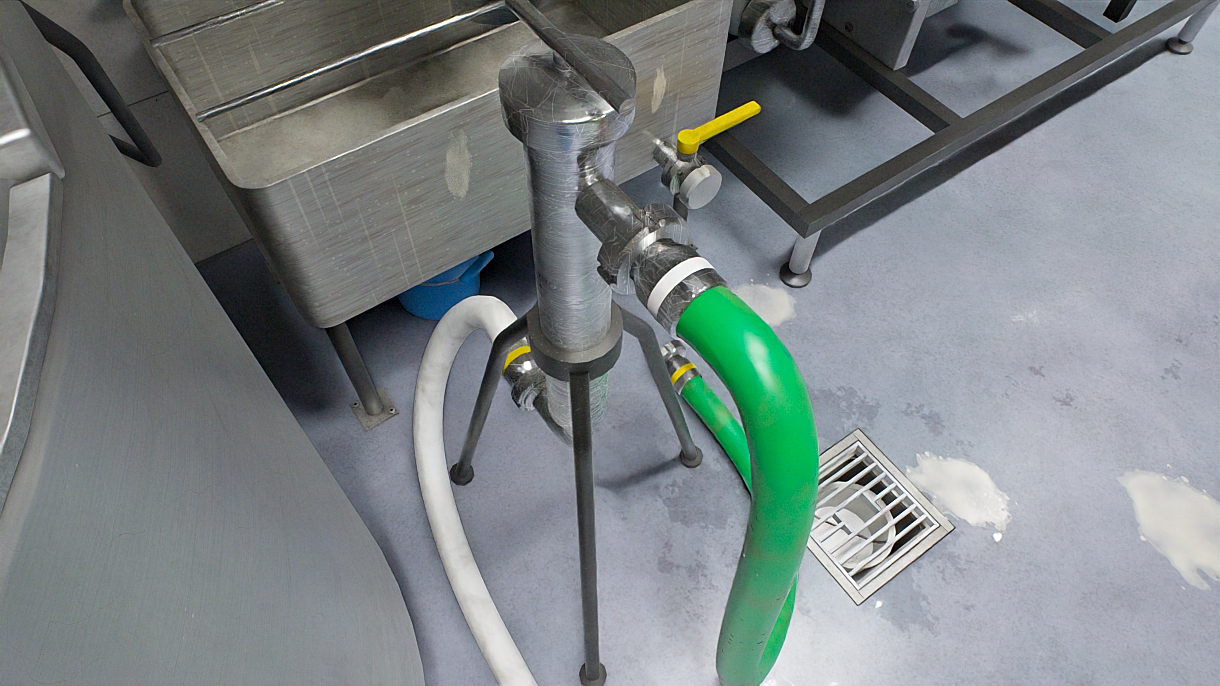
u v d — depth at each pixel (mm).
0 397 281
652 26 1155
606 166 636
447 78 1519
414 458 1444
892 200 1817
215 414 465
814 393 1532
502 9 1204
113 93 549
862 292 1669
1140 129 1962
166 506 377
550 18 1628
